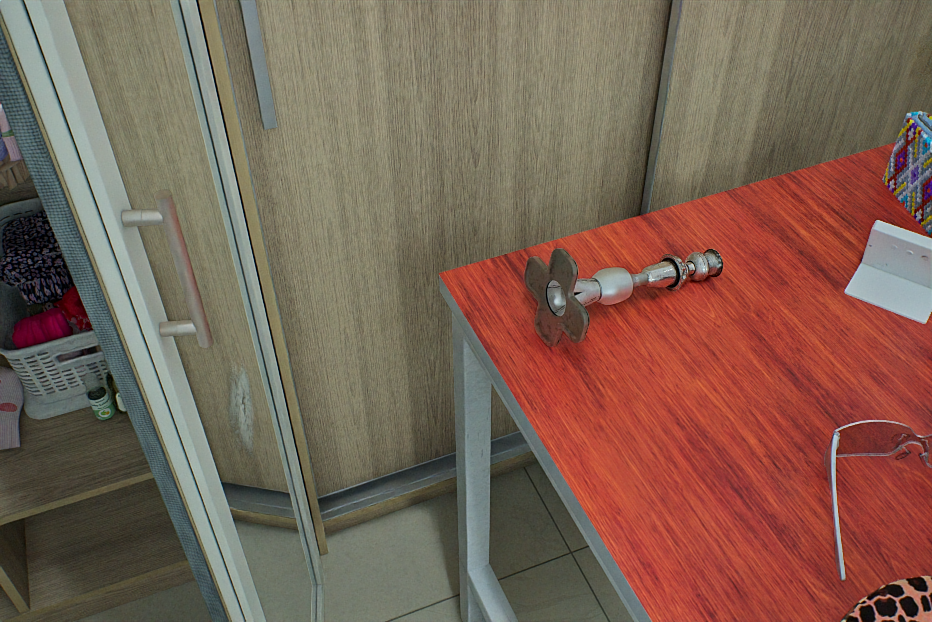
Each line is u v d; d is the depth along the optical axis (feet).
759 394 2.900
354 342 4.550
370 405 4.904
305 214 3.936
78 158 1.706
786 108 4.495
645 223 3.527
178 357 2.210
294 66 3.475
